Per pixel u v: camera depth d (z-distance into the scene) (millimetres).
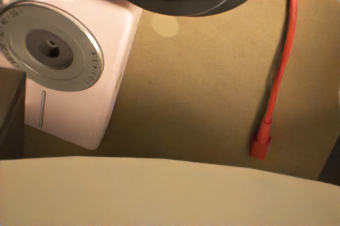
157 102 247
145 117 258
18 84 56
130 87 246
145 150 279
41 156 324
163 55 223
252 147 238
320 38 188
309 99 211
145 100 249
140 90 245
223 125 242
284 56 195
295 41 193
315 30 186
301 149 235
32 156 329
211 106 236
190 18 203
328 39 187
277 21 189
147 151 279
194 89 232
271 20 190
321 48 191
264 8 187
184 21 205
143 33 218
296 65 201
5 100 53
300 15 184
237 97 226
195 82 228
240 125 238
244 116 233
